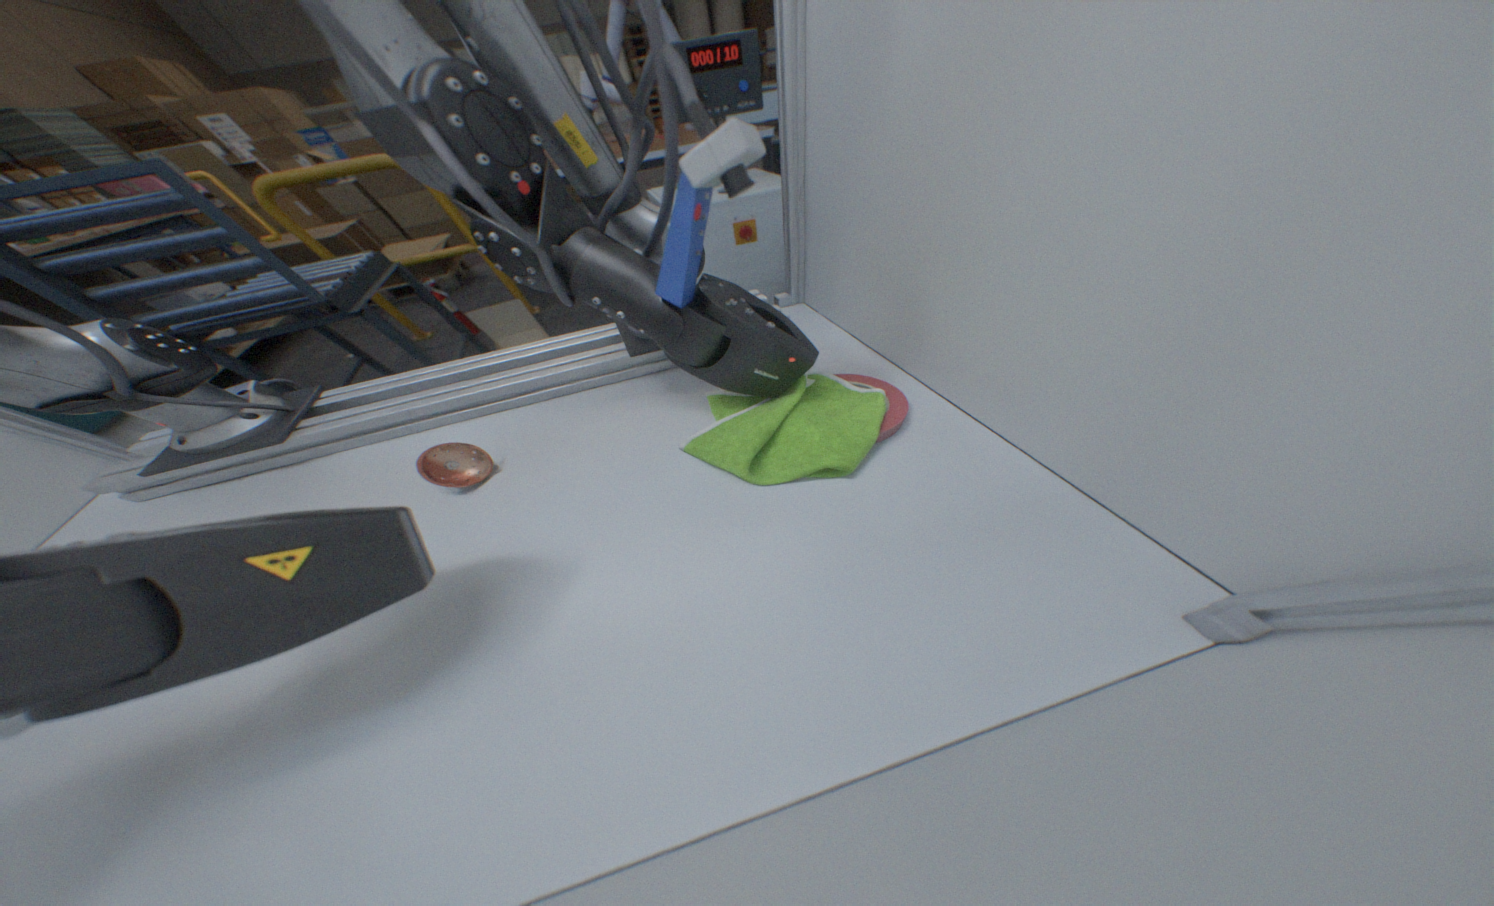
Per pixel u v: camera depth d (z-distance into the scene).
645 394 0.418
